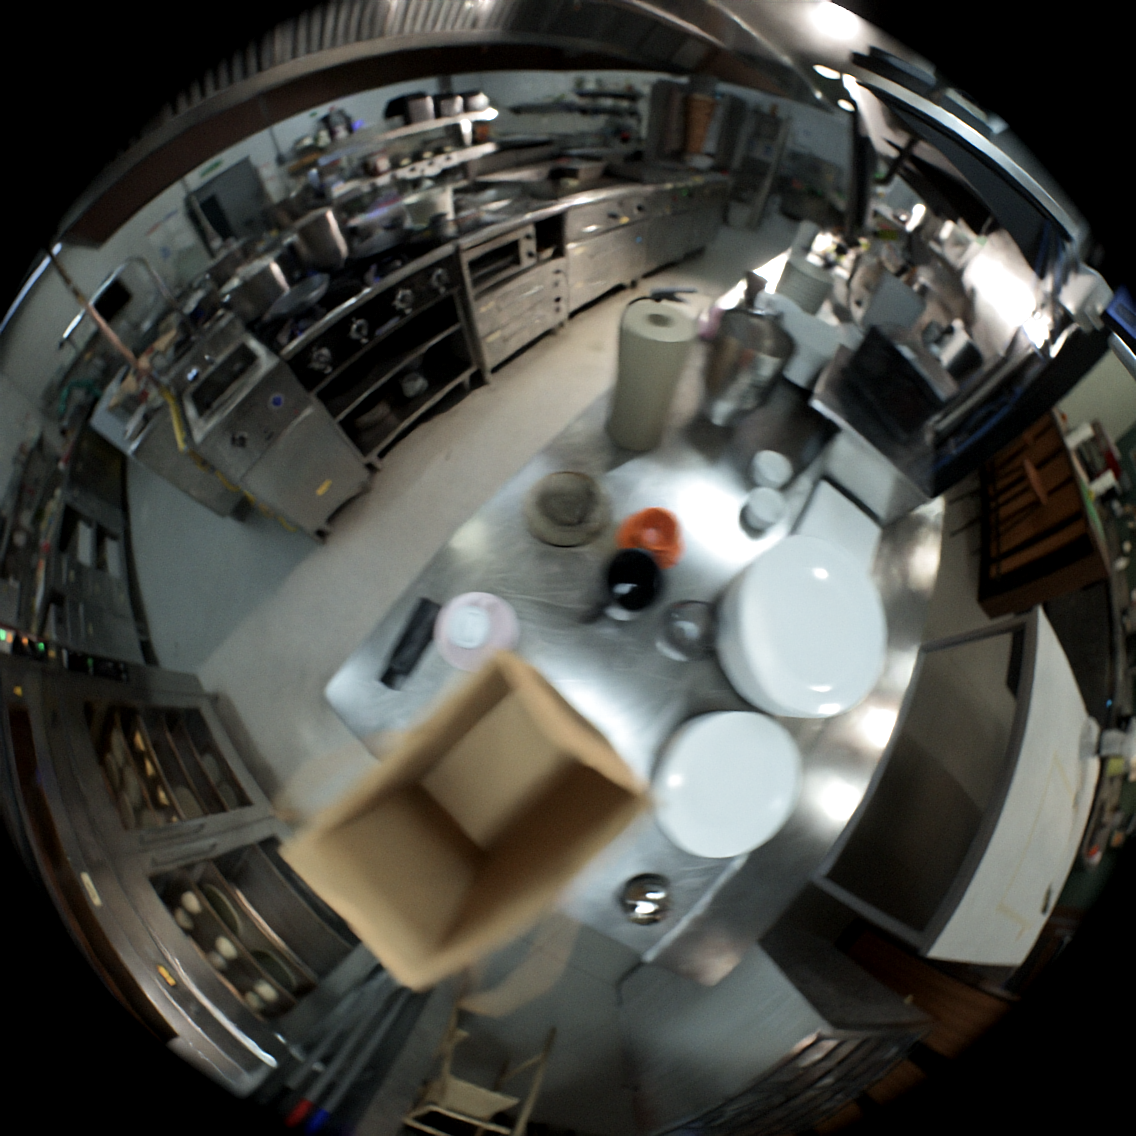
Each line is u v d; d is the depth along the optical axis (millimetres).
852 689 396
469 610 477
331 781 1190
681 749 410
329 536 1563
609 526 578
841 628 436
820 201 2961
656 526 557
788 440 650
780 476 606
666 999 628
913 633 513
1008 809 349
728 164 2269
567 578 551
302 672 1343
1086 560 546
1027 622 584
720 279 2398
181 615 1407
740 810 388
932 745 1181
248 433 858
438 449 1716
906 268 642
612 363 1926
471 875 340
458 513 1594
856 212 394
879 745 449
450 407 1813
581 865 193
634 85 1701
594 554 564
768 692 396
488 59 868
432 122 660
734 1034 345
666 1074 297
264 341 843
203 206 1884
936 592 1463
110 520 1333
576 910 384
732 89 1269
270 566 1511
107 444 1547
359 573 1500
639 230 1683
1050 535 865
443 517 1588
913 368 353
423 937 194
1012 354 251
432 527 1572
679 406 669
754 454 633
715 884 392
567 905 151
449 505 1608
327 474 1286
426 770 417
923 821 1039
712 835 375
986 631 791
